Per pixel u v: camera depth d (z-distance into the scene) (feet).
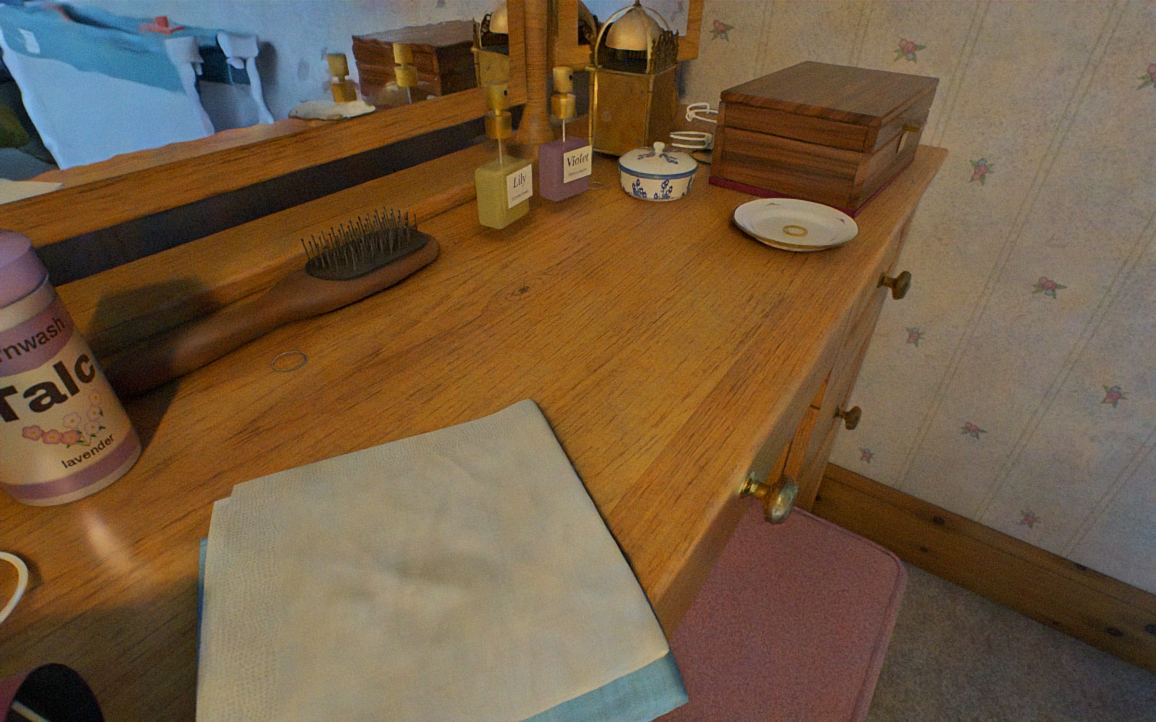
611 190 1.982
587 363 1.197
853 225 1.667
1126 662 3.282
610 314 1.350
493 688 0.642
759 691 1.651
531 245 1.630
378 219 1.500
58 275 1.391
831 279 1.510
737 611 1.861
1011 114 2.458
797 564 1.995
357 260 1.362
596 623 0.700
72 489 0.873
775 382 1.161
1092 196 2.443
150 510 0.879
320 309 1.286
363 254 1.338
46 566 0.800
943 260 2.865
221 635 0.687
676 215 1.823
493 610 0.717
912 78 2.099
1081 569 3.209
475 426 0.988
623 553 0.837
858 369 3.002
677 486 0.939
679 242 1.667
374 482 0.877
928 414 3.281
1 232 0.780
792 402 1.475
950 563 3.598
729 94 1.863
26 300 0.759
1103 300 2.593
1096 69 2.255
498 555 0.780
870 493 3.696
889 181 2.055
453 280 1.462
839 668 1.716
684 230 1.734
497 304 1.374
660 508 0.903
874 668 1.740
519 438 0.946
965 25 2.402
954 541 3.518
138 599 0.765
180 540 0.838
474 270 1.506
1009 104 2.446
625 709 0.650
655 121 2.083
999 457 3.180
